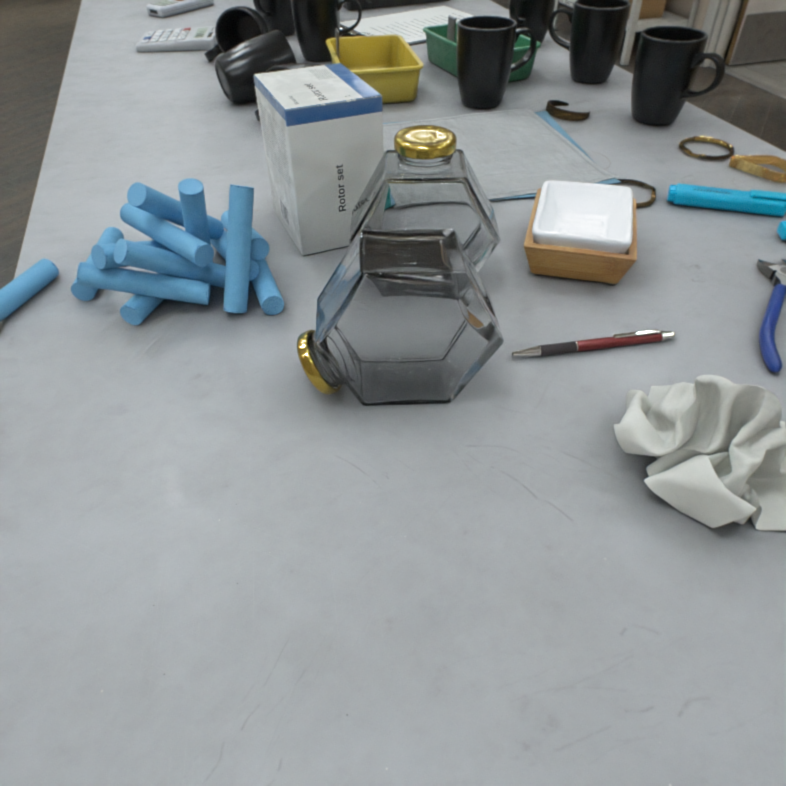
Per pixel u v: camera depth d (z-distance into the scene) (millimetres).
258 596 367
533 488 422
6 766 304
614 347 531
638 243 657
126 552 390
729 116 3156
